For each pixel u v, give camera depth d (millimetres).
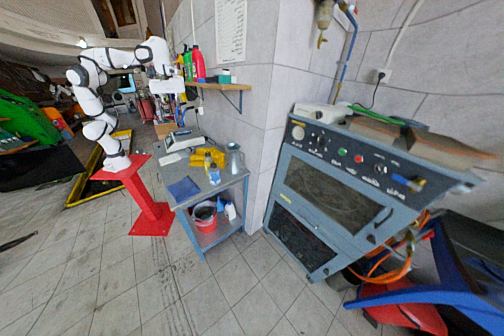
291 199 837
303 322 757
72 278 833
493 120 414
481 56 400
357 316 762
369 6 546
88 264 923
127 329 669
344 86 801
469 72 417
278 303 855
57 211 1288
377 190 434
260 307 834
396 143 407
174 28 1175
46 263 892
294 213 855
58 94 3016
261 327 739
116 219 1316
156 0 1420
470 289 349
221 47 671
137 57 544
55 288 783
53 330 654
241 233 1317
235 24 531
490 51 391
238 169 812
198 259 1088
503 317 329
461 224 522
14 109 2111
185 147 1052
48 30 1791
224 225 1182
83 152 2482
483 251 429
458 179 265
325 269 760
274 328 735
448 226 510
